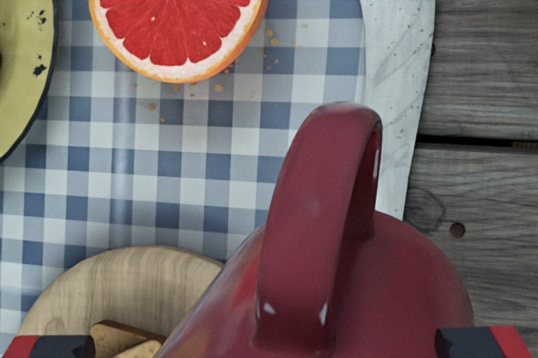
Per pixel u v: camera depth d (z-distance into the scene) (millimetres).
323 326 125
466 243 400
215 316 149
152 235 456
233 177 438
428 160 404
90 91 465
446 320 169
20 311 488
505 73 389
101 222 466
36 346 131
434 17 399
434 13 395
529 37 385
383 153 405
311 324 124
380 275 166
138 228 459
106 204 465
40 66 452
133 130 456
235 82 435
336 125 137
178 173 449
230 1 387
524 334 392
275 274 123
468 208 398
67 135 472
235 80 435
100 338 434
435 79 400
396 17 400
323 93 419
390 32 401
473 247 398
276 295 123
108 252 449
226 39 389
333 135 134
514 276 393
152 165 454
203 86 441
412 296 164
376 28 405
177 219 450
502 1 388
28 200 483
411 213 408
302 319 123
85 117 467
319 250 121
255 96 431
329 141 132
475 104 395
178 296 432
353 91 414
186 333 149
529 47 385
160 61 401
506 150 394
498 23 389
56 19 446
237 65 434
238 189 437
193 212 447
